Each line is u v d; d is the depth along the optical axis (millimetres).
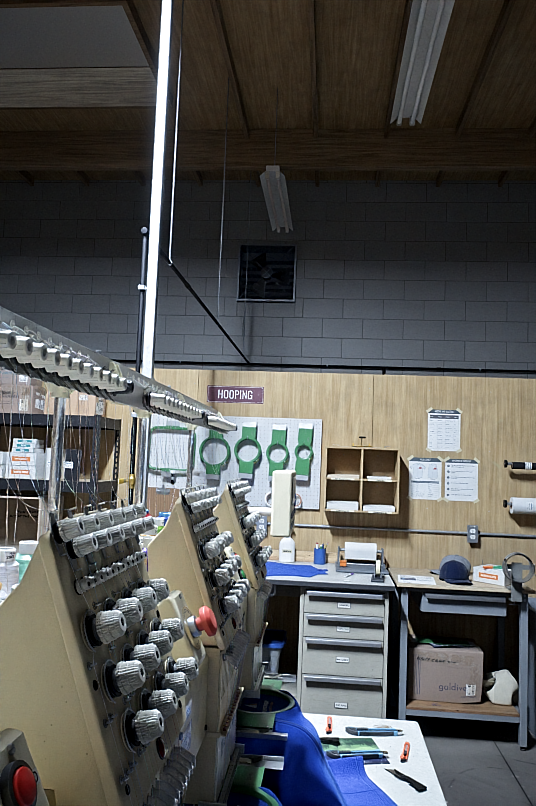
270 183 5323
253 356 6925
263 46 4792
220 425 1578
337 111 5638
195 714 927
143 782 574
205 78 5224
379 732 2072
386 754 1919
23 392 4489
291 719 1500
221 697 1033
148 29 4652
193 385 4760
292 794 1464
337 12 4400
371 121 5780
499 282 6769
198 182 6980
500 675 4064
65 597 543
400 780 1788
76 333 7111
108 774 524
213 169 6065
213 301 7011
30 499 4737
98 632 550
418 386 4621
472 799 3241
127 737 564
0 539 4731
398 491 4344
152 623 717
